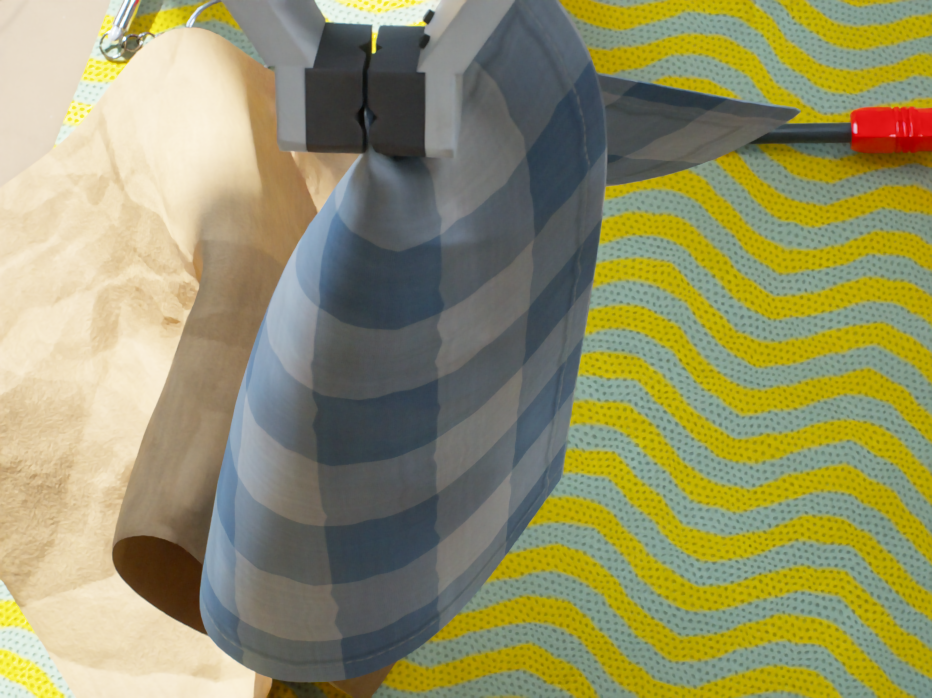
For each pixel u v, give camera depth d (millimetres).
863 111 711
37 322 703
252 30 397
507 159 442
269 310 491
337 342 461
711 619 684
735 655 682
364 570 543
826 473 694
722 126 506
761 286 709
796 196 717
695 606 685
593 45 730
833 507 692
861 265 711
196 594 658
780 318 706
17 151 725
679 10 732
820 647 682
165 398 628
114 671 677
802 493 693
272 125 707
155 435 624
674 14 732
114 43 728
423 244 433
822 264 711
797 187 717
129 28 729
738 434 698
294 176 705
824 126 711
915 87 726
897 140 706
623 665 681
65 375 697
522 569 689
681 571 688
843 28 731
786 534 690
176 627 681
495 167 439
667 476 695
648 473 695
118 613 679
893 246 712
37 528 685
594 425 699
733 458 696
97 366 701
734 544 690
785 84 726
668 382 702
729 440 697
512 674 681
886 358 703
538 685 680
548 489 606
